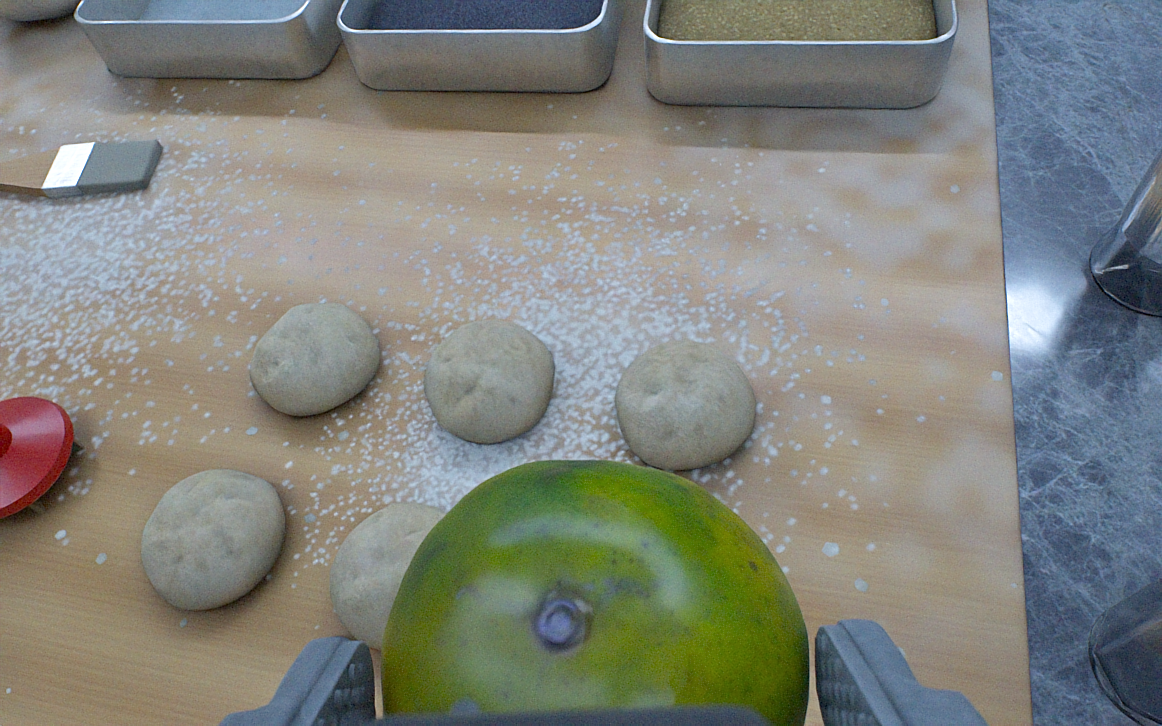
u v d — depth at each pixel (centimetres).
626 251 49.0
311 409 44.1
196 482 41.2
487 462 42.6
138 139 60.1
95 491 44.5
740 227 48.9
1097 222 45.8
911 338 43.5
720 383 39.9
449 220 52.0
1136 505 37.3
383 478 42.8
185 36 59.5
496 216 51.7
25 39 68.9
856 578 37.2
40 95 64.4
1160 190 37.9
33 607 41.3
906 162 50.0
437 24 58.8
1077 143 49.0
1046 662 34.3
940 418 40.9
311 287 50.4
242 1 66.2
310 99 60.1
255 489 40.9
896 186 49.1
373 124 57.8
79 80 64.9
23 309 52.3
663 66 52.5
